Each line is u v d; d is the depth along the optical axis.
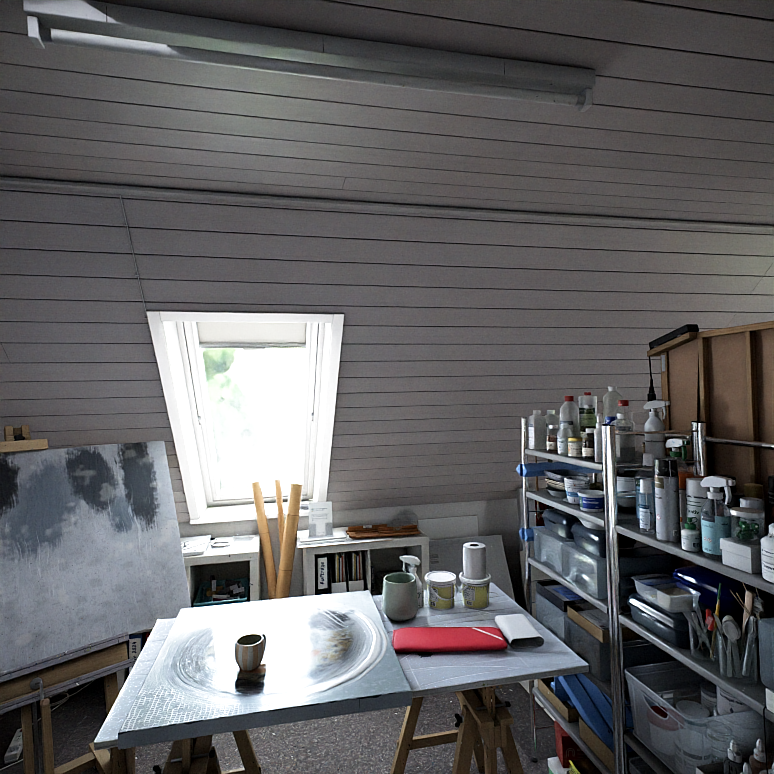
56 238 1.993
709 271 2.675
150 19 1.049
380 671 1.635
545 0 1.048
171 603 2.472
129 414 2.661
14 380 2.401
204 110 1.415
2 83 1.291
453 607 2.210
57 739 2.642
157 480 2.670
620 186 1.999
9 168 1.753
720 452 1.885
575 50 1.200
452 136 1.581
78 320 2.246
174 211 1.997
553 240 2.382
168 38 1.077
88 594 2.282
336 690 1.537
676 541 1.562
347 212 2.123
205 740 1.620
